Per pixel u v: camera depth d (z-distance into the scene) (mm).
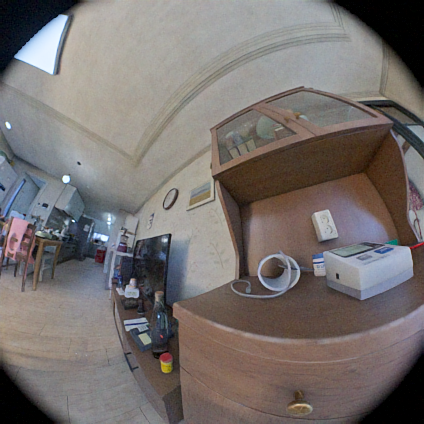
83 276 1130
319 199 291
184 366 76
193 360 78
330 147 145
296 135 185
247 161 289
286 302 107
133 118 651
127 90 356
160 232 1129
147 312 464
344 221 197
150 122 748
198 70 322
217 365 60
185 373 66
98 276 1512
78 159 835
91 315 423
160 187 1828
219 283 487
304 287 141
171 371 112
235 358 57
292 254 316
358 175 152
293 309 82
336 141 118
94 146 779
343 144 110
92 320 374
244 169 321
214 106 646
